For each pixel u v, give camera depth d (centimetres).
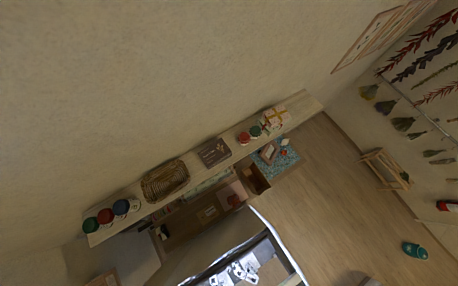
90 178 46.2
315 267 171.6
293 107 85.5
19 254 61.3
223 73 41.0
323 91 129.8
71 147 31.5
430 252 169.0
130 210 58.9
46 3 13.2
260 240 52.6
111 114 31.3
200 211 114.4
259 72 50.1
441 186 140.8
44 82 18.7
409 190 177.5
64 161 33.4
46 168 31.4
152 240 182.0
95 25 17.3
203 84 40.4
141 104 34.1
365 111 185.9
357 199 201.4
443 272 159.8
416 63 103.9
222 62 37.1
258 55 42.1
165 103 38.5
